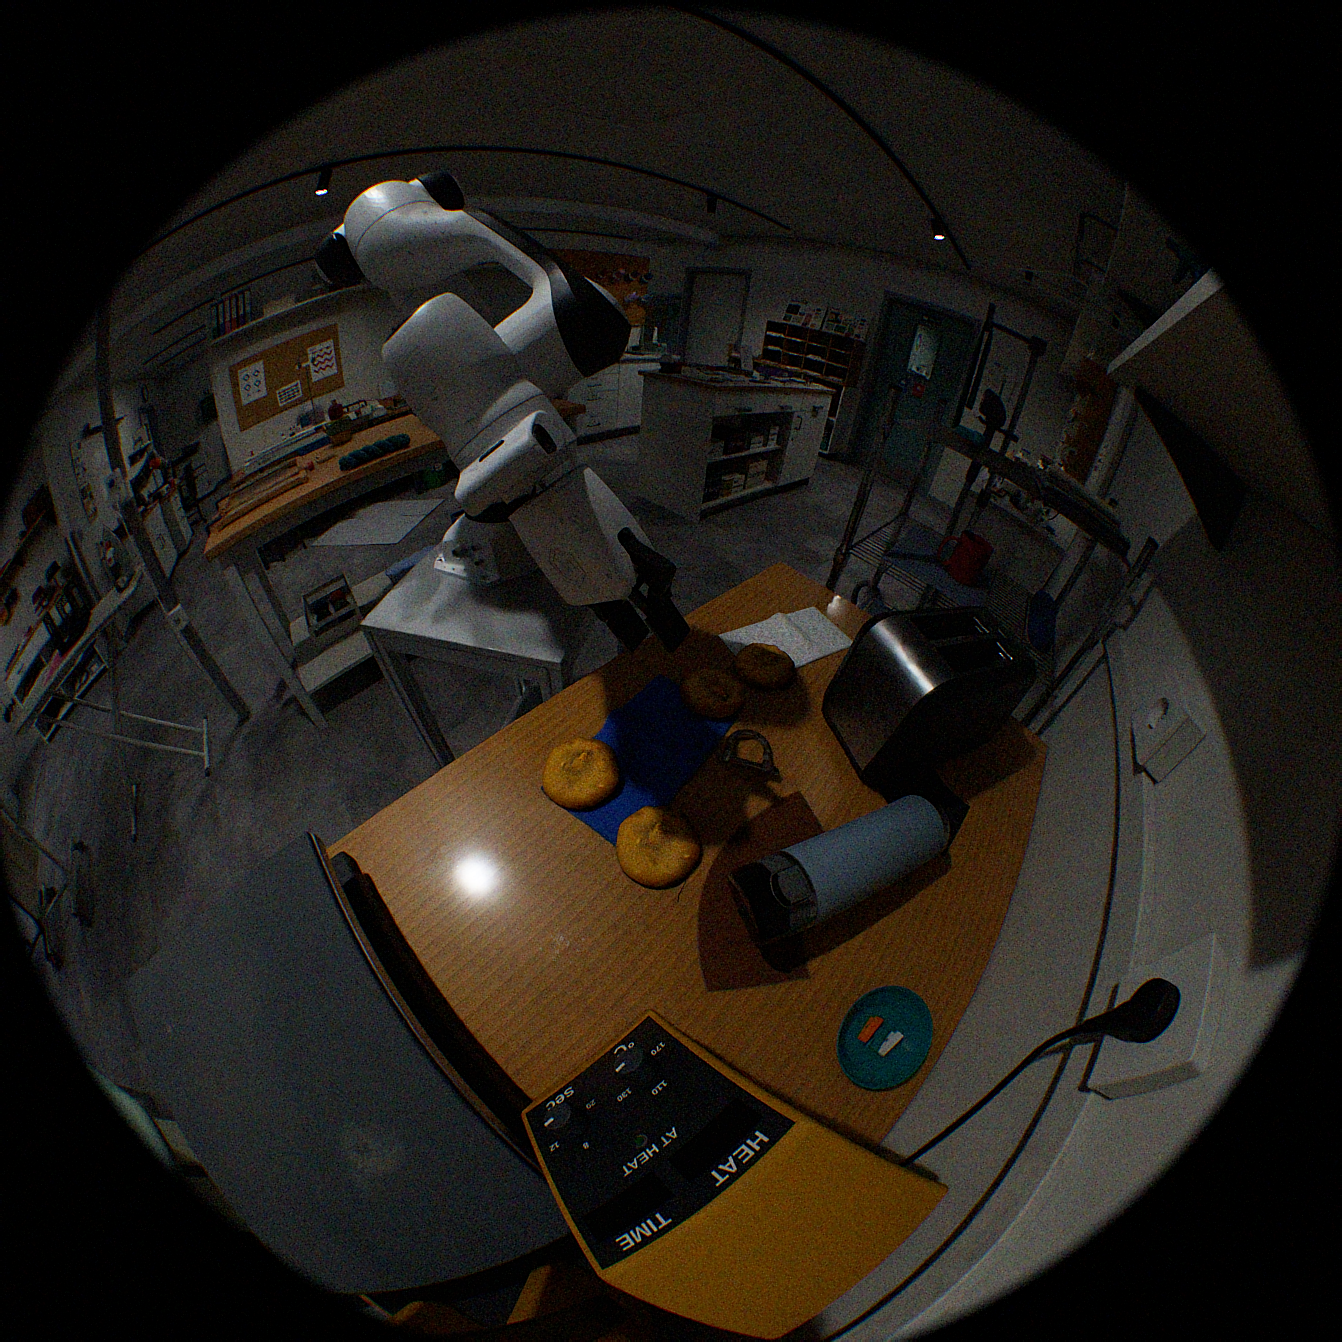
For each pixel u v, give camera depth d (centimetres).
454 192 21.7
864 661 46.2
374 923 29.7
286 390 170.3
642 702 56.2
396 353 19.7
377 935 29.0
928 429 62.8
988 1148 11.8
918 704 39.2
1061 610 88.1
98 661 116.6
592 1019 31.3
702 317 420.9
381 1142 12.6
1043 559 116.6
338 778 124.3
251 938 19.6
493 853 41.1
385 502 270.3
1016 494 124.4
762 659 61.4
